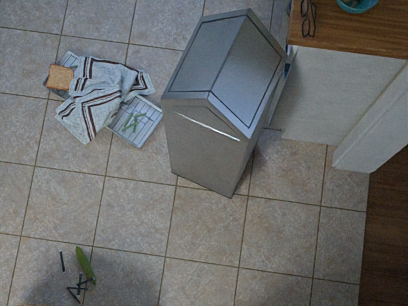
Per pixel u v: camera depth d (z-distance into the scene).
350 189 2.210
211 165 1.874
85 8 2.360
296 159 2.234
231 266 2.165
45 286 2.159
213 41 1.425
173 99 1.441
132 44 2.330
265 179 2.222
